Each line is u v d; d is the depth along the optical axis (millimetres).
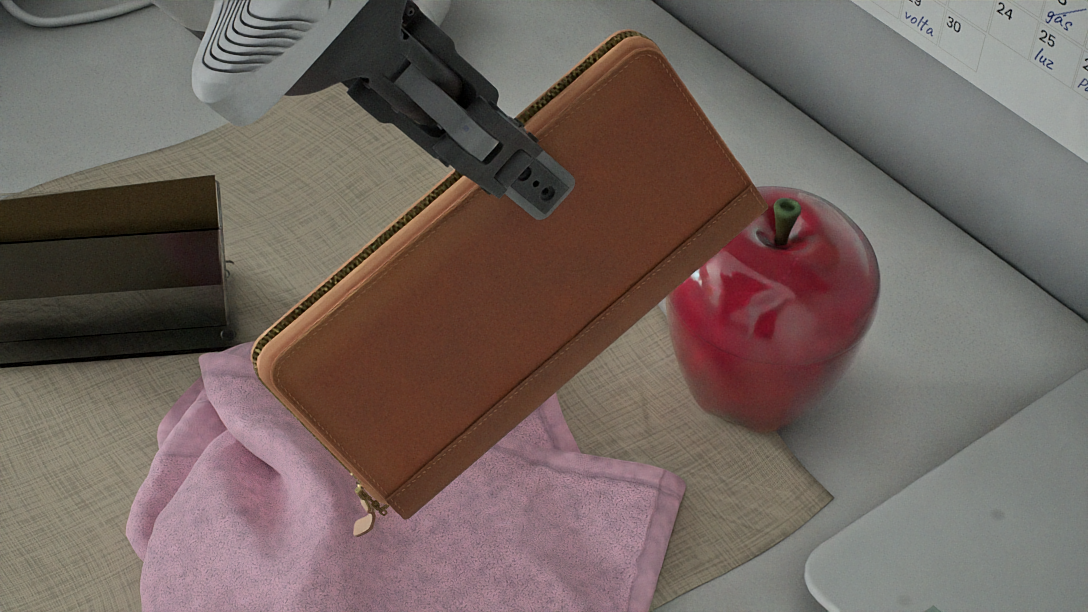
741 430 977
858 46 1098
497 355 810
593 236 804
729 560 920
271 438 898
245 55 622
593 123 782
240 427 912
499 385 817
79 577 897
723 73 1175
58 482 935
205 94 625
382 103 720
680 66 1178
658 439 971
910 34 1054
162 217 955
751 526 935
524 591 882
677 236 820
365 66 686
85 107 1127
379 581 875
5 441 951
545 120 778
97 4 1194
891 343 1025
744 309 898
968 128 1057
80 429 958
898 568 900
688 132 801
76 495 930
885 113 1104
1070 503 932
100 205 937
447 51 721
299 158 1104
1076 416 971
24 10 1186
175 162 1096
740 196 823
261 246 1053
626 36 784
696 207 818
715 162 812
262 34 619
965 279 1061
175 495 903
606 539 908
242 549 865
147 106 1130
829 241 913
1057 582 899
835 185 1110
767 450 969
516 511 909
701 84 1167
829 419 986
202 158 1099
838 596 887
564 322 816
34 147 1101
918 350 1023
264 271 1040
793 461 965
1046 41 980
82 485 934
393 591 876
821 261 905
